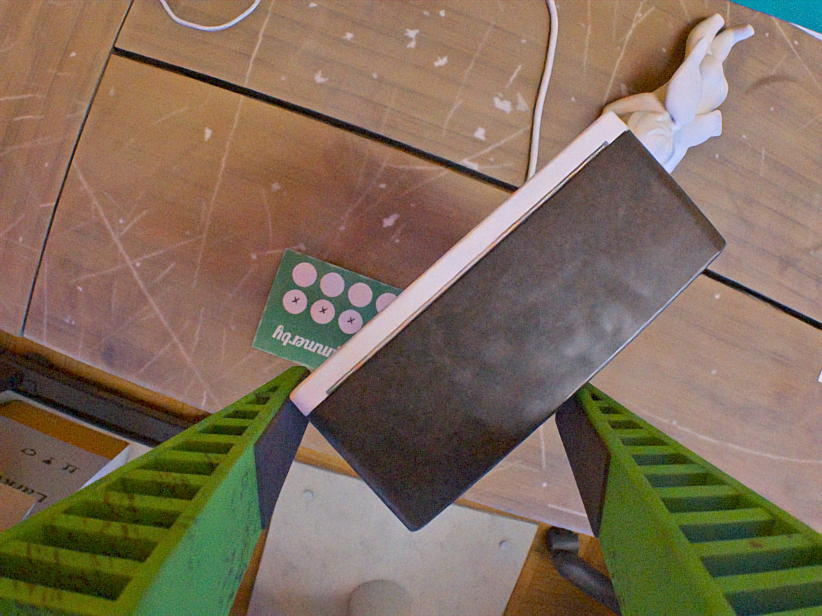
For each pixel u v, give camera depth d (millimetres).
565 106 322
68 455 821
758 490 355
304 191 318
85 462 823
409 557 1100
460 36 314
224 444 117
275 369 327
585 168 138
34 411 907
